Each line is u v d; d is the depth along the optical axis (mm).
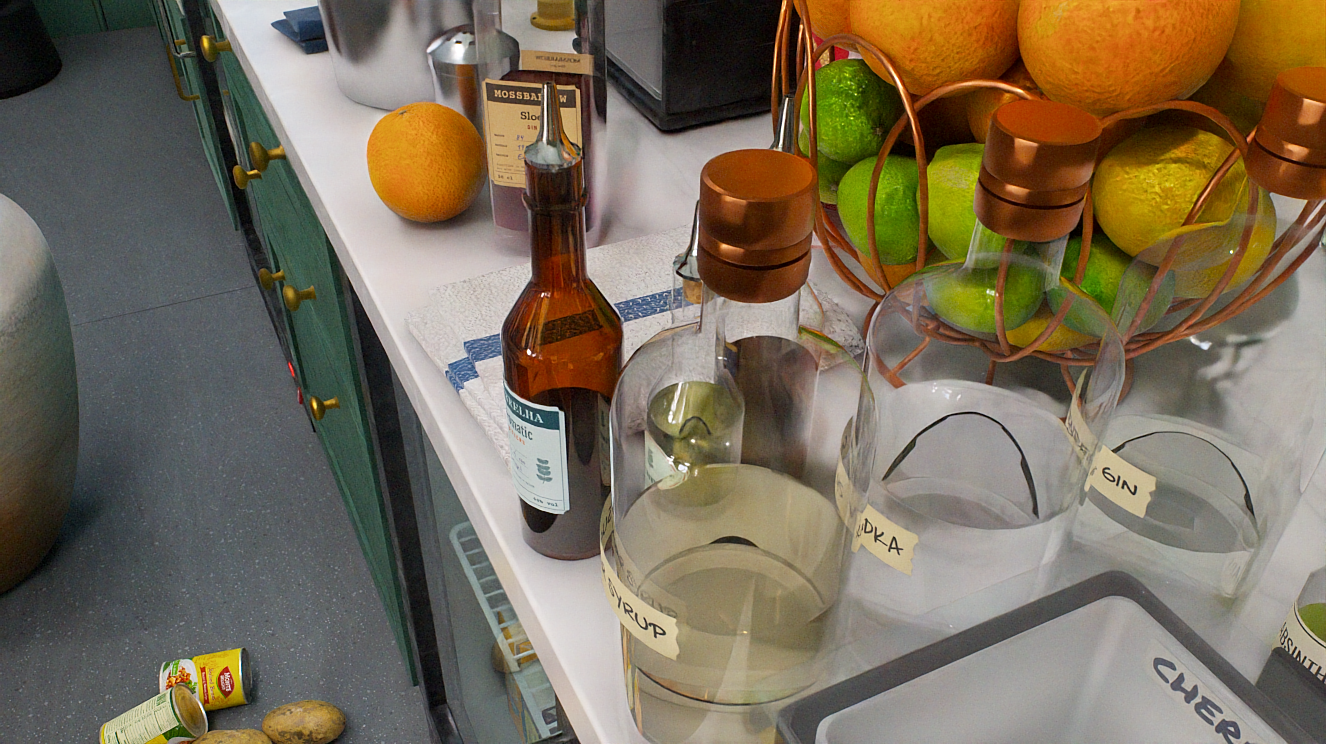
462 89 781
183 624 1691
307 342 1651
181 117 3064
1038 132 331
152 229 2596
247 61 976
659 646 370
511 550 517
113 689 1599
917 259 488
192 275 2446
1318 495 554
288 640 1669
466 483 559
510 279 656
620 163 823
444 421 589
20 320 1490
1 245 1499
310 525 1856
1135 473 419
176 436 2028
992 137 339
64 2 3442
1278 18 418
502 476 556
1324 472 567
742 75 854
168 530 1844
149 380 2155
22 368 1507
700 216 313
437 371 623
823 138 528
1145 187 456
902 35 445
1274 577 511
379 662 1639
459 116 723
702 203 309
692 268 421
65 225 2604
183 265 2478
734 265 311
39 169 2815
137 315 2324
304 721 1487
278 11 1053
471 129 724
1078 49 405
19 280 1495
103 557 1796
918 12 437
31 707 1575
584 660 468
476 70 772
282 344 2158
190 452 1994
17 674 1618
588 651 472
